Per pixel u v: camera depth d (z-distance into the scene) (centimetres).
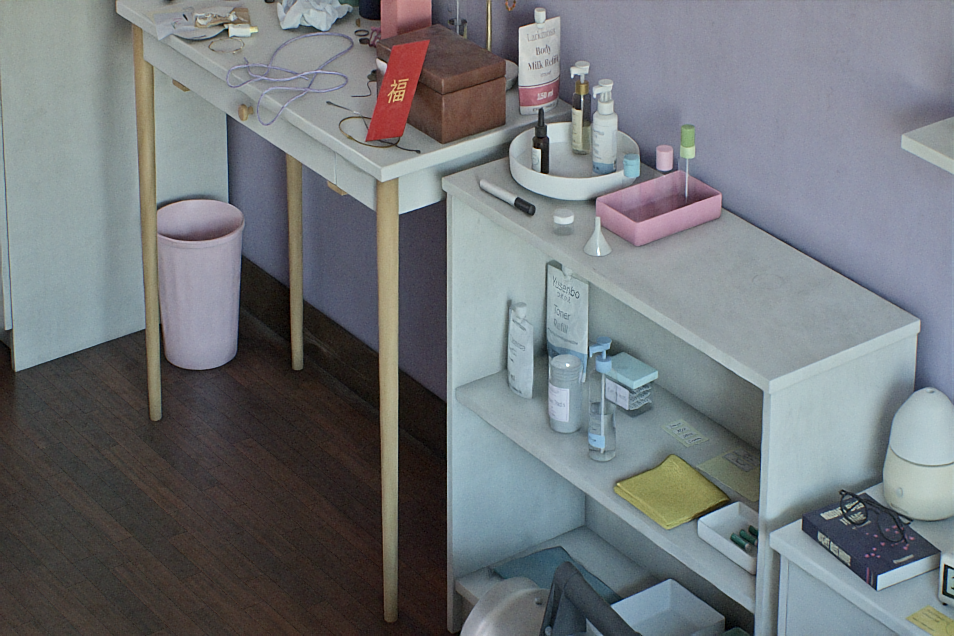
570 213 471.3
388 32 531.7
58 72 596.4
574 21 512.7
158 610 524.3
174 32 546.8
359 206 588.2
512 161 488.1
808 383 431.5
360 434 585.1
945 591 404.9
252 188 625.6
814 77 459.5
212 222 618.6
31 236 602.5
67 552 542.4
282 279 621.5
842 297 450.9
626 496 467.5
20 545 544.5
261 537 548.1
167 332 610.5
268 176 618.5
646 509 463.5
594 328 518.4
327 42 542.8
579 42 512.6
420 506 559.1
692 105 488.0
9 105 590.8
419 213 568.9
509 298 506.1
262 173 620.5
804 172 466.0
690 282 455.3
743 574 447.6
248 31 544.7
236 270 608.2
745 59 473.6
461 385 504.0
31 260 604.0
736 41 474.8
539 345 513.7
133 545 544.9
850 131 454.4
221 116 626.1
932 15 433.4
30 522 552.2
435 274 568.0
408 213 572.5
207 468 572.0
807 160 464.8
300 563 539.7
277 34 546.6
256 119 529.2
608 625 427.9
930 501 425.4
